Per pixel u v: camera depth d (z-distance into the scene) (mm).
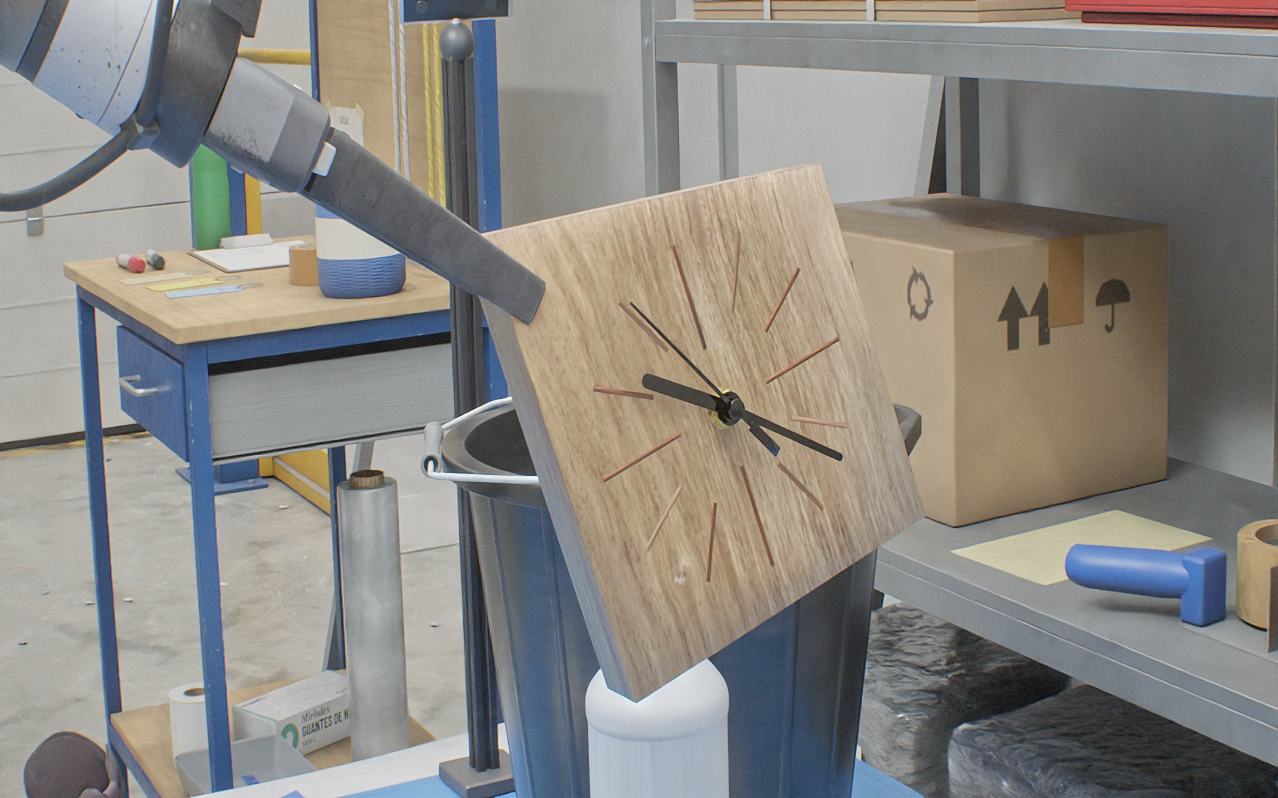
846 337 915
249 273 3378
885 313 1924
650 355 881
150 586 5397
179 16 791
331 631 3994
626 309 876
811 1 1900
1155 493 1940
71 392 7178
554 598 1297
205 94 794
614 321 875
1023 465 1888
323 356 3496
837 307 913
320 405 3033
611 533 876
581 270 869
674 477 886
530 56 3564
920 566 1757
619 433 876
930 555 1775
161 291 3223
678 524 887
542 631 1313
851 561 919
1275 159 1957
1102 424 1933
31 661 4797
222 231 3709
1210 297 2062
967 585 1695
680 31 2069
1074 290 1897
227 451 2970
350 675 3226
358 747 3234
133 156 7198
